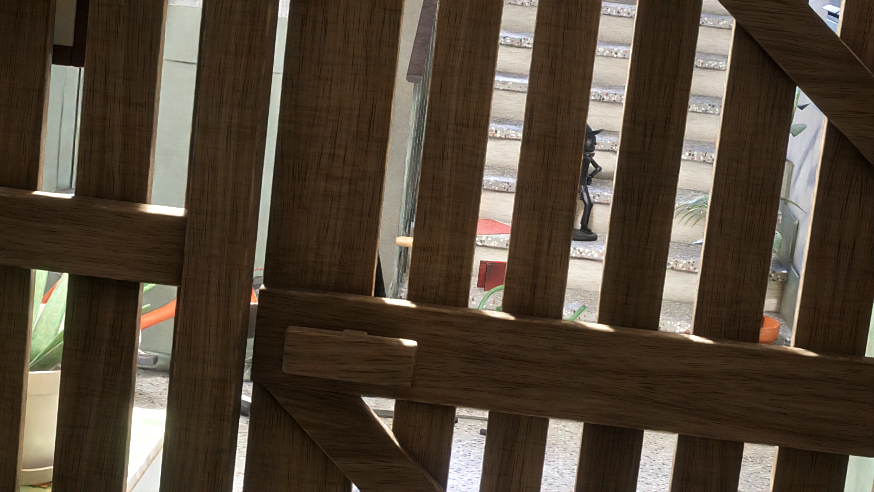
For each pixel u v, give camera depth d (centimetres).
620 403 185.8
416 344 181.4
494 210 656.0
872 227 183.5
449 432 189.6
